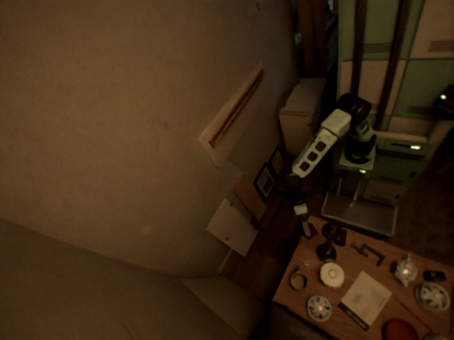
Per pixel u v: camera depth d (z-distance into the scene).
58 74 0.548
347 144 0.914
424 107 0.725
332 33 2.468
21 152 0.524
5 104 0.465
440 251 1.195
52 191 0.620
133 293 0.683
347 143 0.911
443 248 1.195
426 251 1.236
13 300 0.313
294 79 2.022
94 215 0.761
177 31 0.831
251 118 1.488
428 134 0.804
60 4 0.491
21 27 0.442
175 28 0.819
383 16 0.567
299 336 0.633
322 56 1.737
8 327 0.263
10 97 0.470
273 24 1.432
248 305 1.339
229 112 1.240
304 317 0.791
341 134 0.625
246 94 1.320
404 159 0.993
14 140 0.503
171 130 0.962
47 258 0.515
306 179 2.026
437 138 0.738
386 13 0.555
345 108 0.601
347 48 0.721
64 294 0.431
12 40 0.436
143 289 0.771
